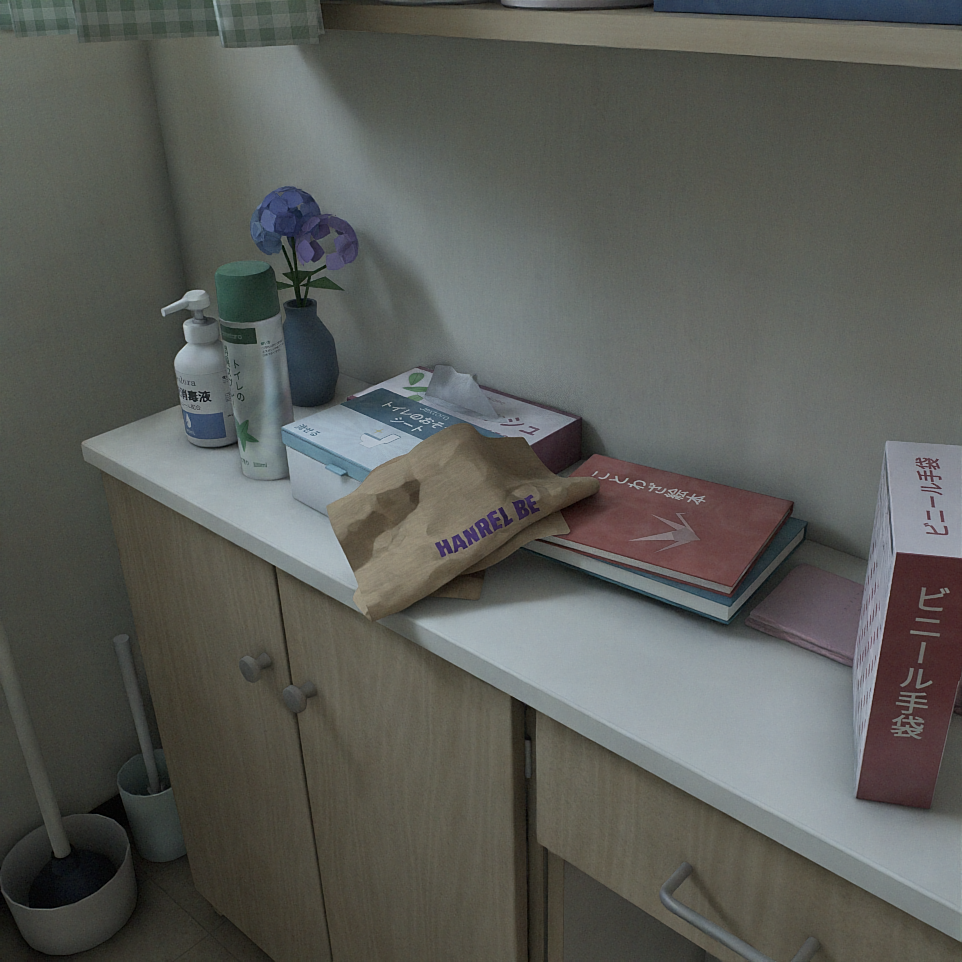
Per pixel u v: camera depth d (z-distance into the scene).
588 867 0.887
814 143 0.859
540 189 1.066
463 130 1.105
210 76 1.358
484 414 1.147
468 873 1.025
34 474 1.492
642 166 0.976
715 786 0.732
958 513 0.630
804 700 0.800
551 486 0.959
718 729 0.775
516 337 1.165
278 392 1.103
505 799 0.933
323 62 1.209
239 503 1.097
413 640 0.918
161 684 1.376
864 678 0.714
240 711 1.241
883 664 0.646
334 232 1.307
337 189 1.274
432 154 1.148
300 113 1.268
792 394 0.959
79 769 1.703
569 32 0.687
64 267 1.434
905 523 0.626
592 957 1.065
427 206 1.182
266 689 1.173
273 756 1.226
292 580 1.043
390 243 1.246
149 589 1.288
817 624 0.862
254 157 1.359
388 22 0.789
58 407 1.489
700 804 0.765
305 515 1.071
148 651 1.364
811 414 0.953
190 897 1.663
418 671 0.951
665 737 0.770
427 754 0.994
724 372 0.999
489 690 0.888
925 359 0.863
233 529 1.064
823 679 0.821
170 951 1.576
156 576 1.260
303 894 1.318
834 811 0.702
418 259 1.224
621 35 0.662
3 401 1.426
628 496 0.991
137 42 1.415
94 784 1.735
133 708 1.626
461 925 1.073
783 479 0.999
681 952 1.260
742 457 1.021
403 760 1.028
